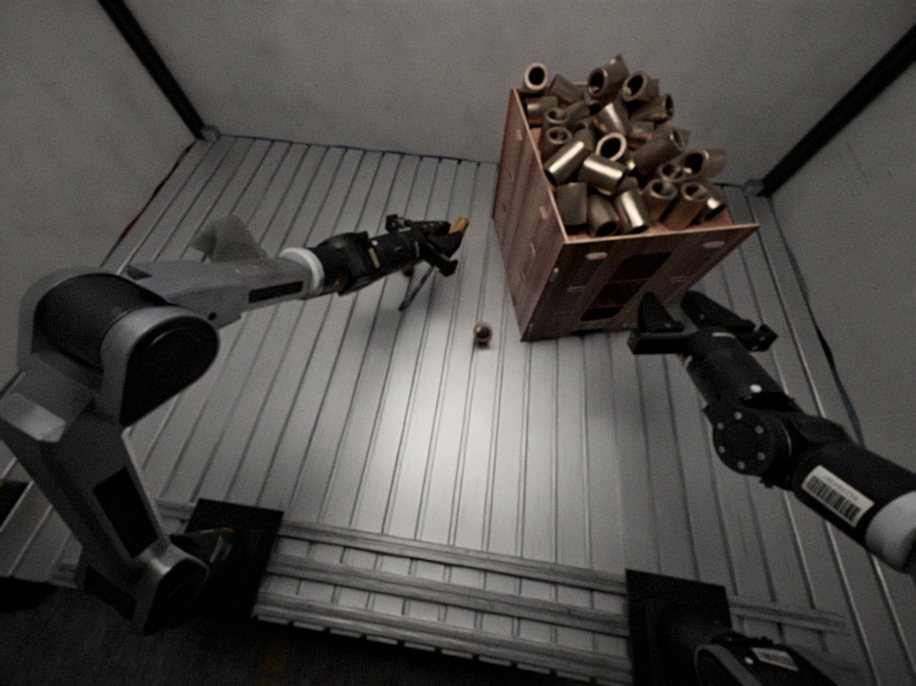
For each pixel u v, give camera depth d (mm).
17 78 553
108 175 695
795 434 264
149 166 778
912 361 509
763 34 575
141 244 731
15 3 543
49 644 1065
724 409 308
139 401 217
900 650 440
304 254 356
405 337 632
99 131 675
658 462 537
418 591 446
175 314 217
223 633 1076
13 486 500
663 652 408
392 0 601
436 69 689
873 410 551
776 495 517
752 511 514
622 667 414
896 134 567
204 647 1061
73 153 635
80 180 653
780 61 600
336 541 469
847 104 621
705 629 366
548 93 526
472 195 815
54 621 1089
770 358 617
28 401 209
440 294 675
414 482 521
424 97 738
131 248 720
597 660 416
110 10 654
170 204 785
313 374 598
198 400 576
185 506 487
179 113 820
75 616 1094
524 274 567
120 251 716
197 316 230
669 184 403
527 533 492
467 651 419
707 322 408
